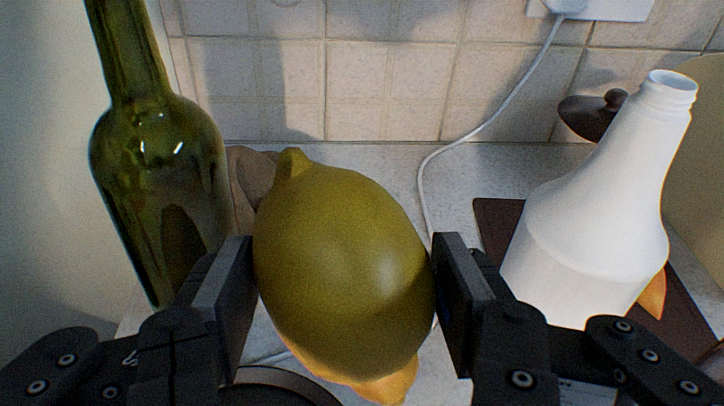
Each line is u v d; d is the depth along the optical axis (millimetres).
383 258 106
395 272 107
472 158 587
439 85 552
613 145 248
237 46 505
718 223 440
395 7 486
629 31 517
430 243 469
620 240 259
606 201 257
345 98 557
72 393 75
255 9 479
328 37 504
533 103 576
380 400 118
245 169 445
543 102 576
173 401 61
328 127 584
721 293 433
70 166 611
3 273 751
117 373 80
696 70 466
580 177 271
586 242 265
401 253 109
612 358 77
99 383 78
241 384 331
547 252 279
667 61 545
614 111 396
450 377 358
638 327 84
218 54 510
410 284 109
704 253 457
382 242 108
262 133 585
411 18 495
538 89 563
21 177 618
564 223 274
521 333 83
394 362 111
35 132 572
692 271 454
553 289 288
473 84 553
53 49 501
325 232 106
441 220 496
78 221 680
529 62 537
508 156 594
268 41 504
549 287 289
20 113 552
